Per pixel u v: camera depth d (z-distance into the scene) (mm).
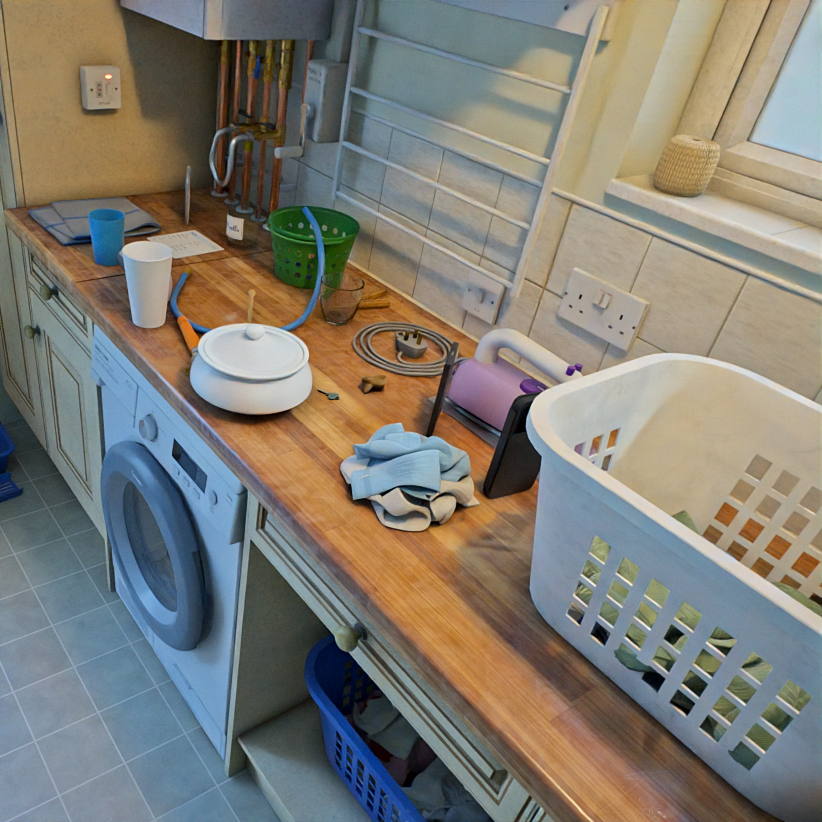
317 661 1475
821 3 987
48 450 2273
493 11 1212
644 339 1180
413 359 1388
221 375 1144
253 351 1157
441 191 1441
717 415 939
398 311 1544
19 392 2375
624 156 1127
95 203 1825
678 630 792
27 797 1605
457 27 1305
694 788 744
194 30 1456
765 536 920
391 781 1275
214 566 1396
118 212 1576
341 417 1213
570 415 858
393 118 1491
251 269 1645
